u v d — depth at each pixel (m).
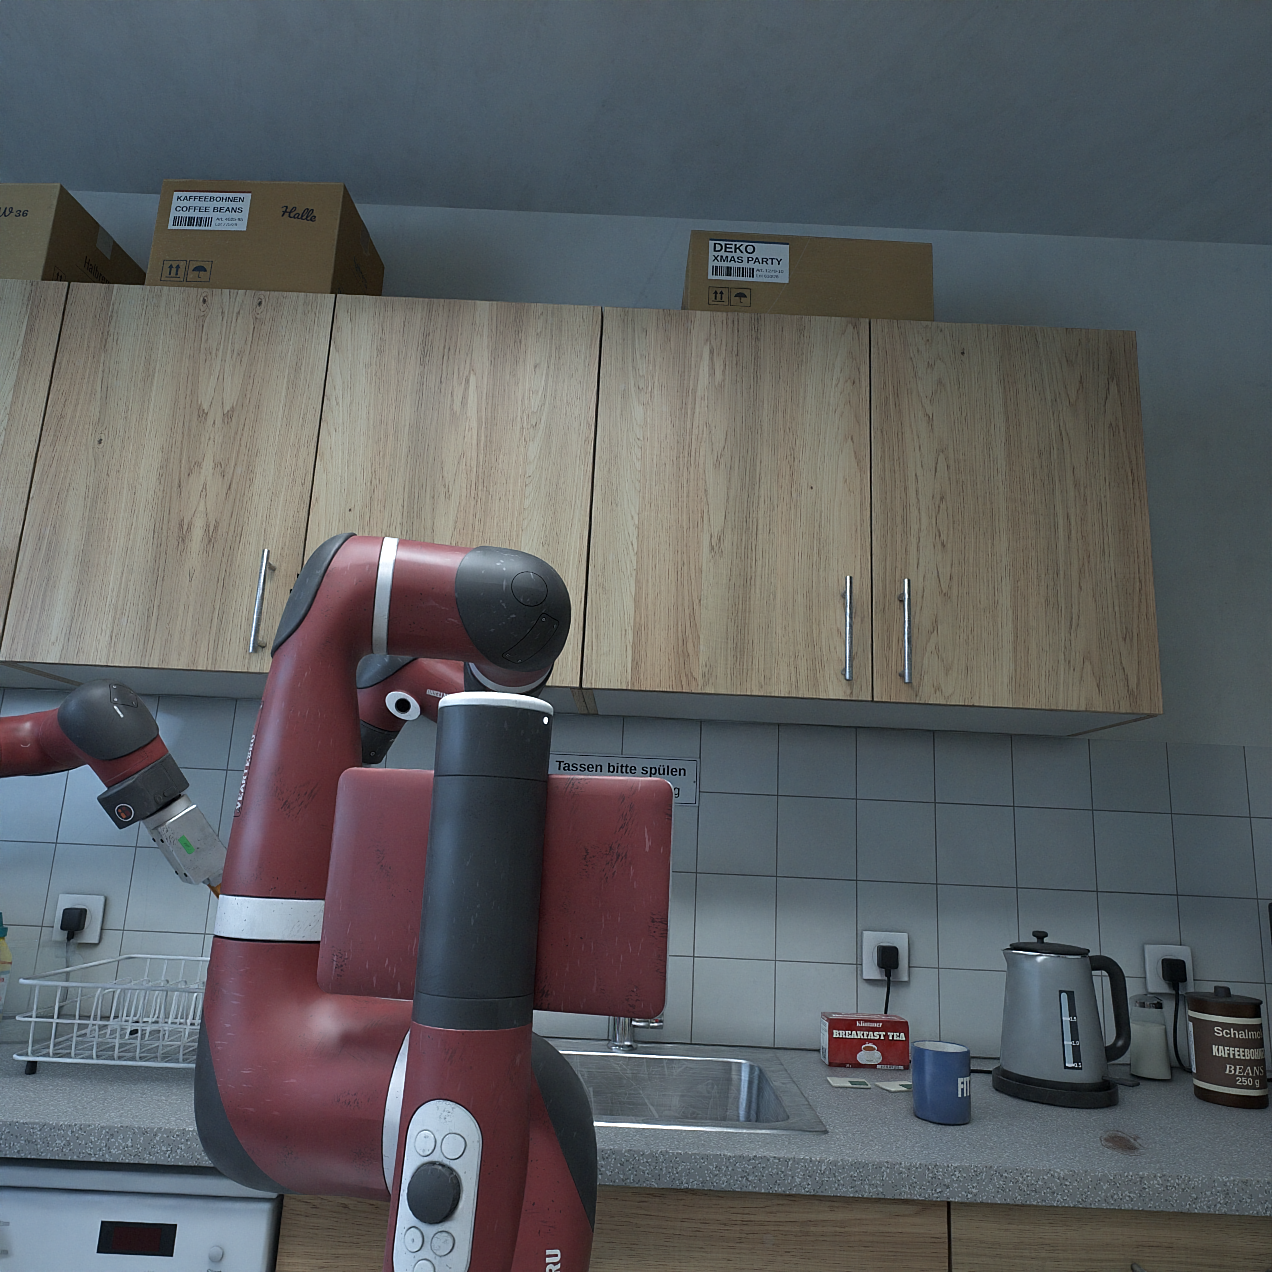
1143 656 1.545
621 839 0.665
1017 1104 1.406
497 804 0.635
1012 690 1.532
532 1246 0.597
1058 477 1.609
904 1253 1.133
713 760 1.827
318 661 0.771
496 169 1.958
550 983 0.653
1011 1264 1.132
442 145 1.897
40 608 1.547
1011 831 1.803
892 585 1.567
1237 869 1.792
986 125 1.780
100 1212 1.121
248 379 1.635
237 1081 0.680
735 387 1.639
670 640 1.544
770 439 1.620
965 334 1.664
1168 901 1.778
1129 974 1.750
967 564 1.576
